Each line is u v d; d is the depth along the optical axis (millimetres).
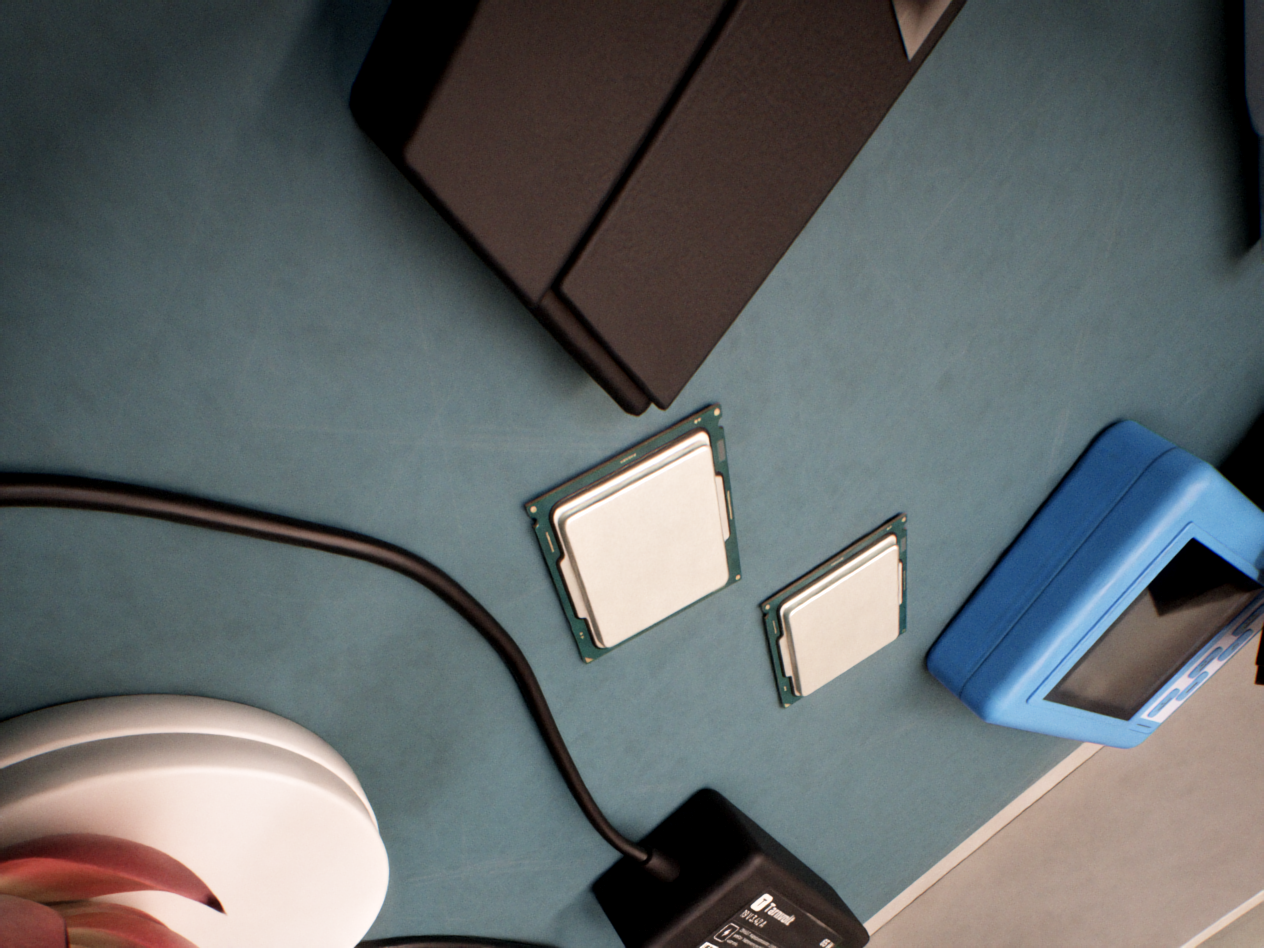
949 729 276
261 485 121
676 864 221
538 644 165
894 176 135
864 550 189
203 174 97
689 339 117
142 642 129
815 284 140
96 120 92
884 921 386
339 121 99
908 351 159
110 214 96
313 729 154
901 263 146
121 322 102
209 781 131
